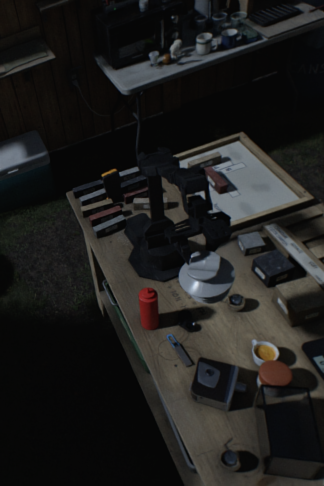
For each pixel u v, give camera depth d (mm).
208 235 996
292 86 2899
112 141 3520
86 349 2429
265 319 1384
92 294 2650
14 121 3364
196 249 1622
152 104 3478
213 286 1102
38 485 2049
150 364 1390
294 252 1478
